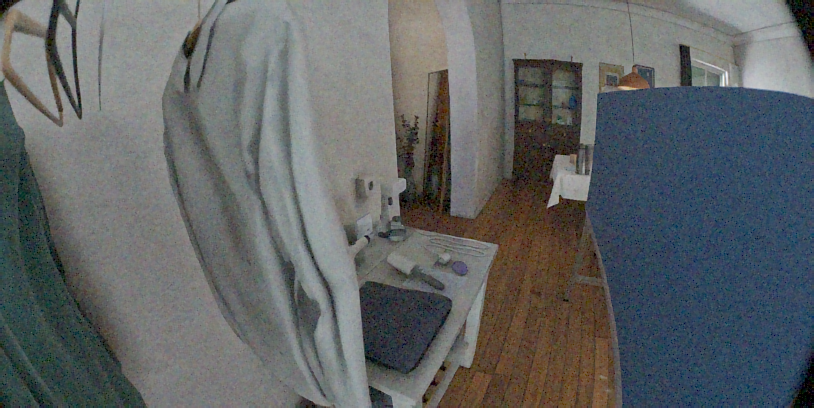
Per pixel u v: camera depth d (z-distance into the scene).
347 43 0.939
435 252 1.017
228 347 0.682
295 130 0.193
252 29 0.182
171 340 0.514
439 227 2.935
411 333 0.622
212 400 0.608
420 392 0.512
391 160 1.356
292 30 0.183
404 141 3.671
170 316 0.518
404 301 0.741
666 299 0.367
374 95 1.150
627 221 0.706
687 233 0.330
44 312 0.120
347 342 0.290
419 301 0.728
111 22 0.254
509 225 2.861
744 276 0.139
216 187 0.391
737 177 0.175
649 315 0.426
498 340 1.470
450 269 0.944
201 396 0.575
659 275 0.425
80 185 0.298
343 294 0.274
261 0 0.188
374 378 0.553
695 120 0.294
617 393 0.455
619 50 2.687
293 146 0.198
